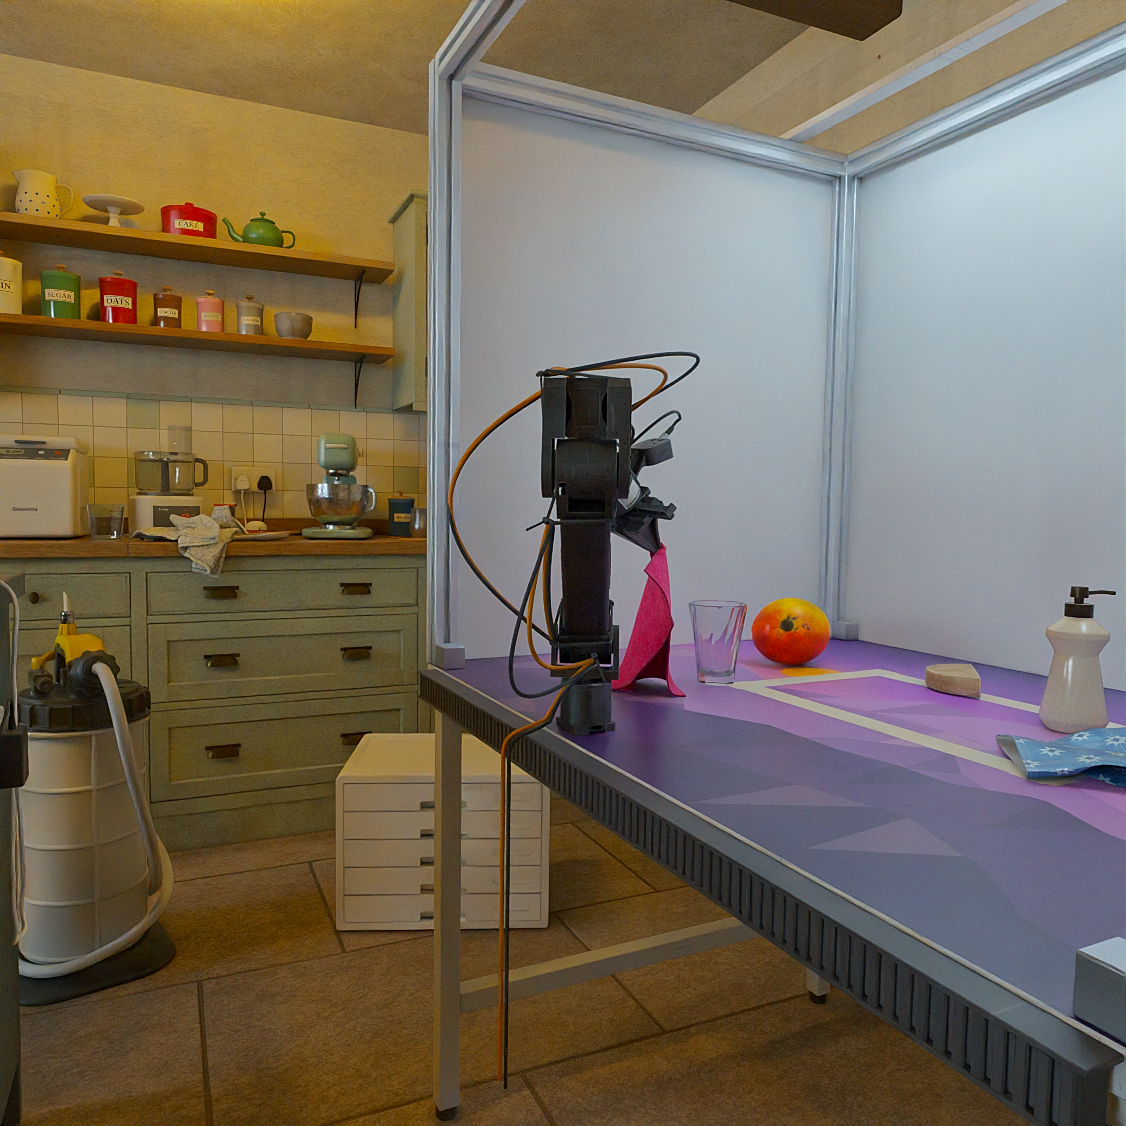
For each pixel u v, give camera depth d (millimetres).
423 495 3422
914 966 510
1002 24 1260
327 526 2887
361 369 3301
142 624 2514
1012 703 1203
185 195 3016
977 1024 472
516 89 1416
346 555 2741
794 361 1754
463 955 2019
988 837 706
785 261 1728
